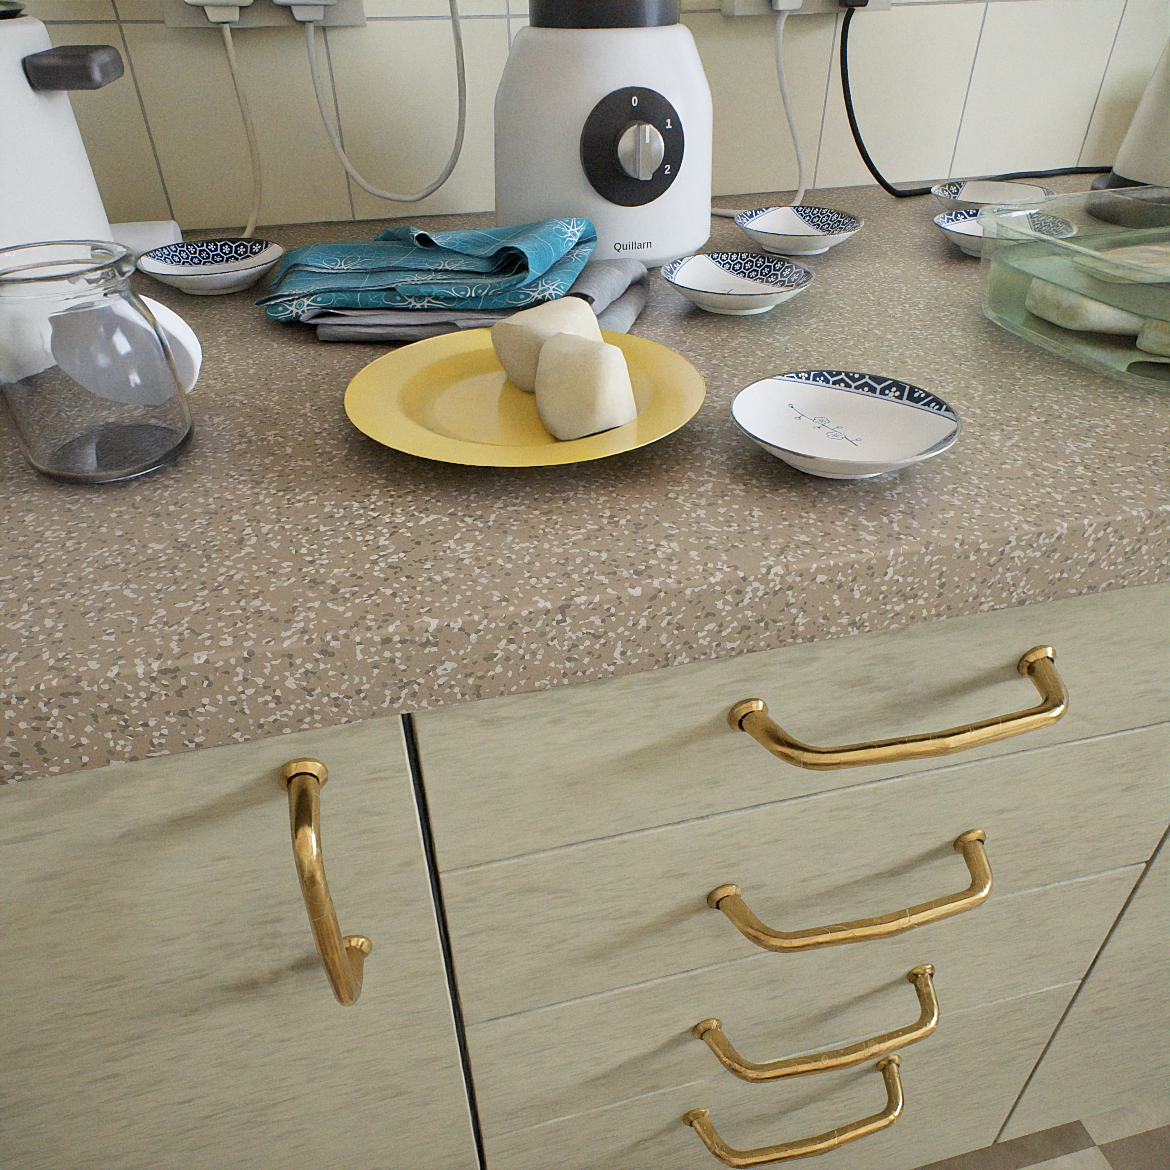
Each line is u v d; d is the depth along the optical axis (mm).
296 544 342
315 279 568
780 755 401
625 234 616
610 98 569
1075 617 443
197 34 689
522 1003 518
